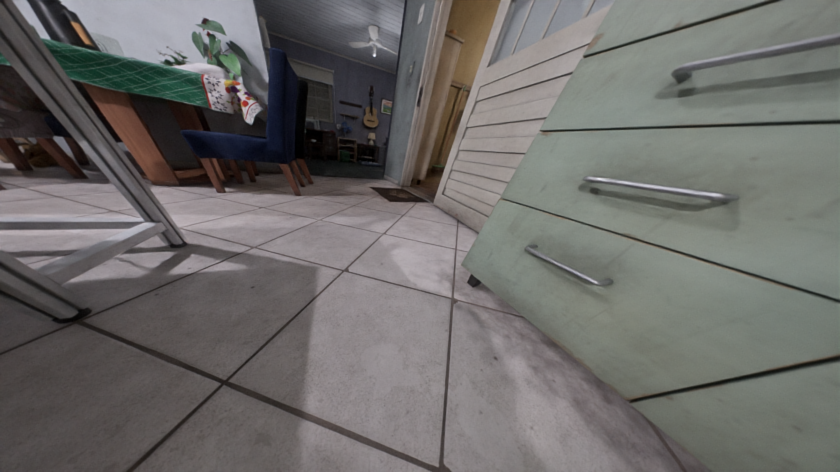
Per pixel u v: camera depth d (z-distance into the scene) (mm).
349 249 777
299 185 1711
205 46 1406
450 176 1396
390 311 505
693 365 237
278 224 910
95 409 272
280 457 253
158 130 1594
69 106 385
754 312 199
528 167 389
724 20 196
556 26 701
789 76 173
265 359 360
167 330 386
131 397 288
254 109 1036
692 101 217
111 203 891
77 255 398
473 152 1151
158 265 554
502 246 466
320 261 674
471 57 2101
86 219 531
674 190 214
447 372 380
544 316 394
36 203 801
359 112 4352
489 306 571
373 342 419
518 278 437
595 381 401
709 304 222
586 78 295
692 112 218
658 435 328
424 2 1508
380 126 4706
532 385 377
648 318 266
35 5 834
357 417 300
